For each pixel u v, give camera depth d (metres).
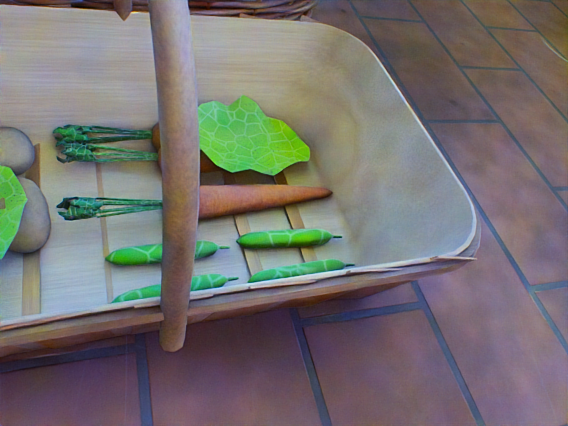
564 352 0.400
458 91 0.627
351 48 0.434
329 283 0.261
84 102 0.401
